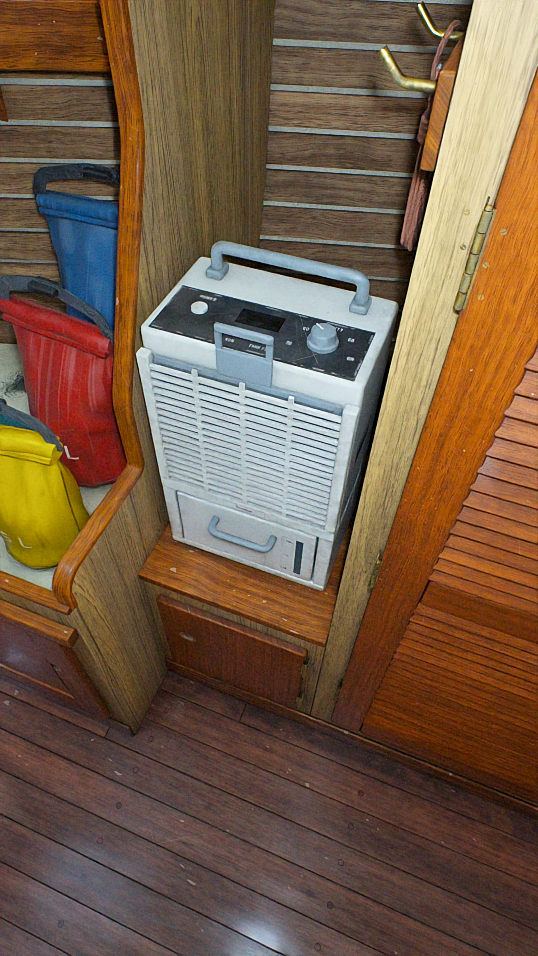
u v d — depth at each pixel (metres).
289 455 0.786
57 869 1.165
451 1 0.882
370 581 0.760
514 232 0.387
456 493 0.586
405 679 0.948
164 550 1.083
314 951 1.091
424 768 1.245
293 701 1.214
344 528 1.037
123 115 0.653
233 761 1.291
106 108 1.004
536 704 0.851
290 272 1.182
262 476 0.841
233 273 0.809
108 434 0.958
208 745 1.311
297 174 1.065
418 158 0.560
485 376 0.475
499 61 0.338
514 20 0.322
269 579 1.049
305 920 1.119
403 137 1.013
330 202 1.088
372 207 1.086
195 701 1.369
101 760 1.289
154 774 1.273
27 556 0.901
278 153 1.045
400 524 0.656
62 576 0.817
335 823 1.220
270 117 1.007
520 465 0.529
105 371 0.866
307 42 0.935
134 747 1.306
